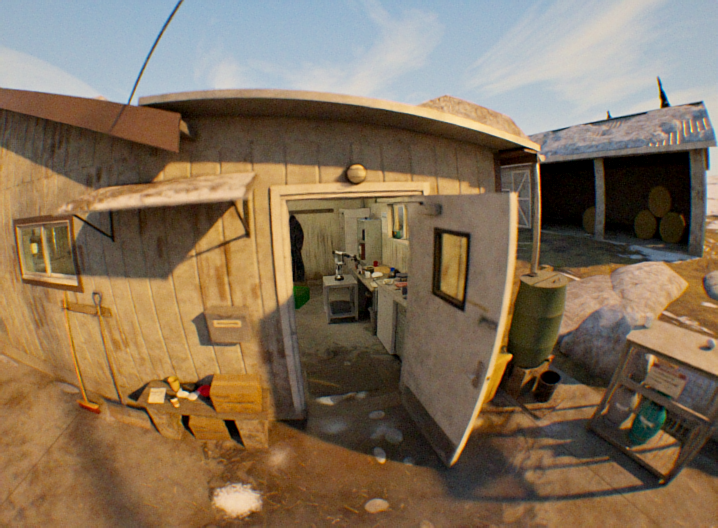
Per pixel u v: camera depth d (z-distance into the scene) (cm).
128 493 62.2
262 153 174.5
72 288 149.5
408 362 197.5
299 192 178.4
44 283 140.8
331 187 181.5
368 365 282.3
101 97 118.4
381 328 330.8
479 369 109.3
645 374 80.0
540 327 158.8
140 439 120.9
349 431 173.7
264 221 177.7
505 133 166.7
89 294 154.4
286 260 181.7
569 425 98.5
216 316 162.1
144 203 107.7
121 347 161.7
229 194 115.9
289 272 182.5
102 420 121.5
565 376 160.4
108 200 106.7
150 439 125.8
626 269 302.0
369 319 416.7
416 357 184.2
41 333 139.2
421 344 178.0
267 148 174.8
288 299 183.6
